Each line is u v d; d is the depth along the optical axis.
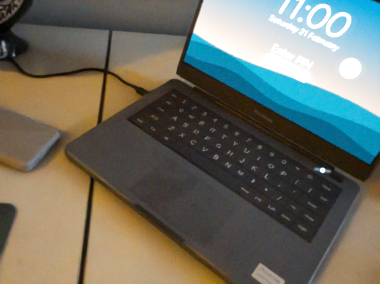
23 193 0.426
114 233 0.406
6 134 0.463
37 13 0.692
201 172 0.465
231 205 0.436
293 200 0.454
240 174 0.471
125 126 0.504
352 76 0.457
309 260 0.399
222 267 0.379
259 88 0.525
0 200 0.415
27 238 0.388
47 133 0.474
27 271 0.364
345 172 0.494
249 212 0.432
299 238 0.417
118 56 0.645
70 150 0.460
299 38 0.479
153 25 0.733
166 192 0.436
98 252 0.388
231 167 0.477
